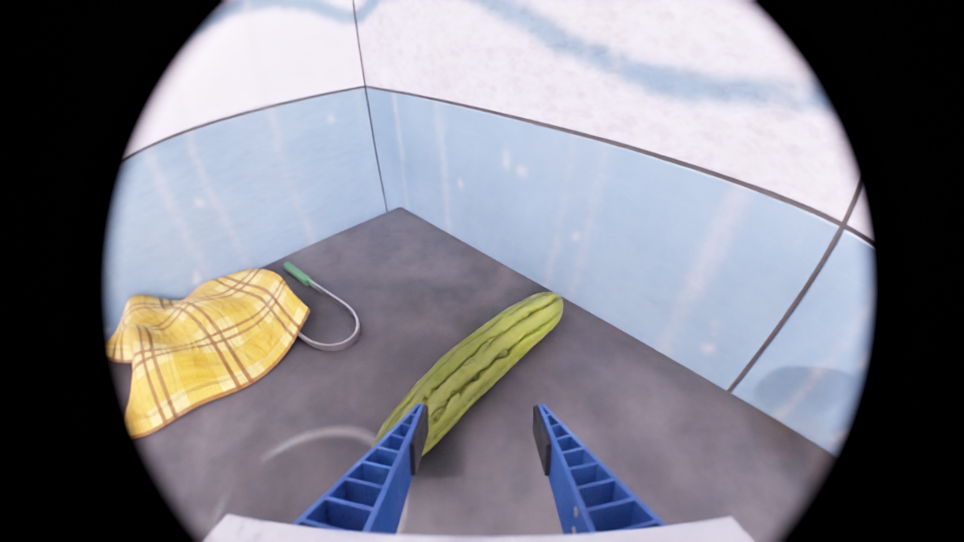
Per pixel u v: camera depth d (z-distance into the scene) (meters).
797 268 0.169
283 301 0.279
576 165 0.241
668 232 0.216
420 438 0.132
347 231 0.394
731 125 0.163
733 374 0.227
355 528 0.082
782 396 0.206
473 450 0.203
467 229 0.368
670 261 0.225
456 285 0.321
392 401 0.227
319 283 0.321
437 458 0.199
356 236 0.386
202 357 0.227
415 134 0.353
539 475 0.192
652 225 0.222
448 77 0.284
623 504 0.084
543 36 0.210
